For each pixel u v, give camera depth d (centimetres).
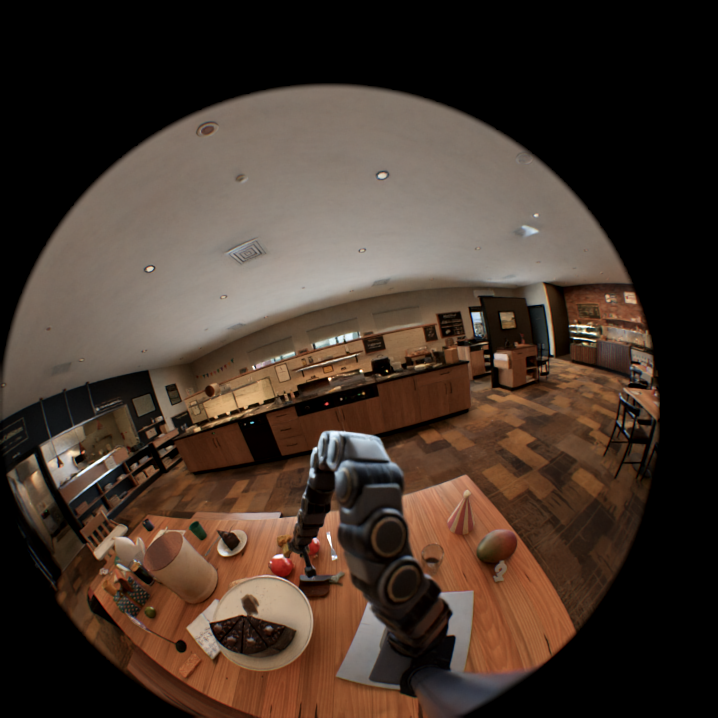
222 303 281.1
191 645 20.4
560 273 176.5
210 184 50.9
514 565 28.4
